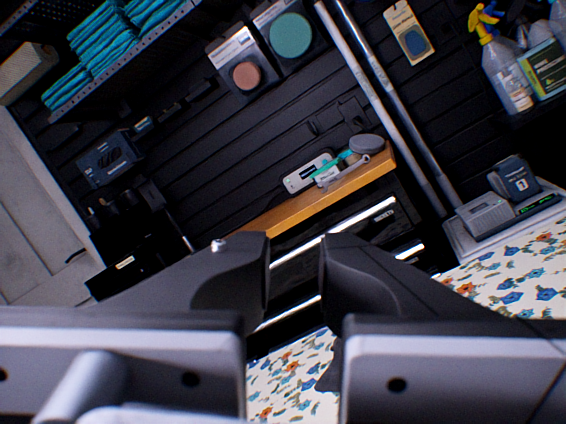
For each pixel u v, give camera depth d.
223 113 1.628
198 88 1.532
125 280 1.585
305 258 1.216
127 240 1.740
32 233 2.157
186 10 1.266
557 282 0.680
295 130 1.588
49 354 0.065
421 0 1.403
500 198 1.197
